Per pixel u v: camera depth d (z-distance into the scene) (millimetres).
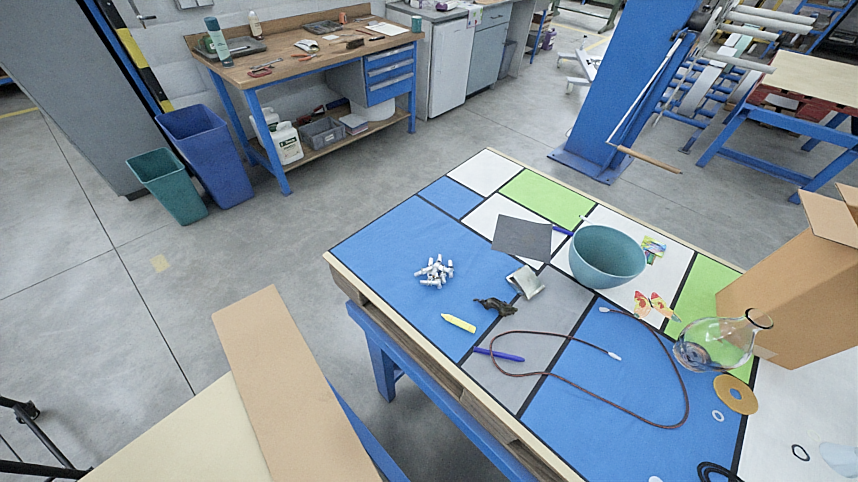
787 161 3004
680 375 717
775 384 717
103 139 1992
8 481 1224
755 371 735
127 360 1544
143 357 1556
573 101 3694
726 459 616
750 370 736
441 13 2632
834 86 2410
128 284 1826
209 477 725
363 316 954
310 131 2521
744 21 1766
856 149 2228
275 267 1948
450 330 773
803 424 664
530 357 736
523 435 630
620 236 859
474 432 762
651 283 892
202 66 2092
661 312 830
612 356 738
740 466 609
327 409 817
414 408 1453
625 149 1950
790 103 3348
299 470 730
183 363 1545
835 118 2911
